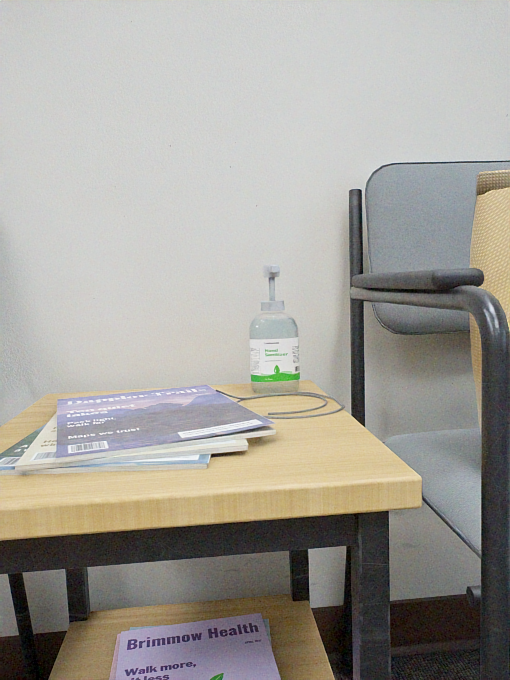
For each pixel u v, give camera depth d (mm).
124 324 899
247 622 807
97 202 876
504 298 572
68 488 444
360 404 842
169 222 890
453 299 468
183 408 650
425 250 829
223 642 764
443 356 959
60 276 882
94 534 450
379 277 630
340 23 885
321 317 930
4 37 839
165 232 891
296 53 883
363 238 924
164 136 876
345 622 927
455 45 907
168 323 906
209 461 500
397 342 948
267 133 891
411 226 832
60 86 853
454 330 851
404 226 833
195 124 879
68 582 843
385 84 902
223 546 462
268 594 971
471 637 1012
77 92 857
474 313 430
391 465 471
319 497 436
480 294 435
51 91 853
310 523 467
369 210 853
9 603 927
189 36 865
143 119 870
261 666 713
